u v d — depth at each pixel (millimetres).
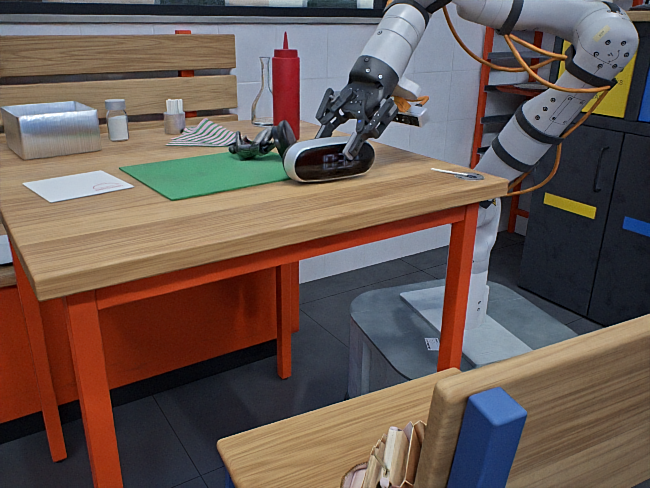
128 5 1739
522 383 288
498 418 257
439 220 917
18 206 771
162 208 771
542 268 2142
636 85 1730
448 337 1039
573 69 975
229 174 922
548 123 1050
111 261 608
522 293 2215
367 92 901
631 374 339
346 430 786
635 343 323
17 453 1383
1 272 1263
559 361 297
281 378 1674
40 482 1299
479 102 2443
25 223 710
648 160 1740
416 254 2559
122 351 1472
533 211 2127
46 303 1330
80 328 641
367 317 1408
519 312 1443
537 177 2085
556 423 324
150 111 1691
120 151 1077
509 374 283
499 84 2449
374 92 894
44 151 1016
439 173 961
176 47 1674
